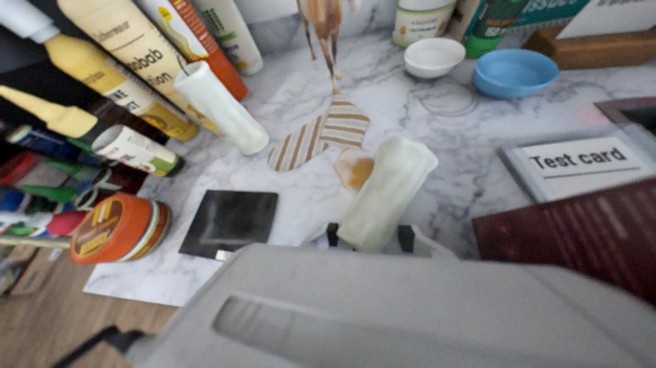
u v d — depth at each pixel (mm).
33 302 1237
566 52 174
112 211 175
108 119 360
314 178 196
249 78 344
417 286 66
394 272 74
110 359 937
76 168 288
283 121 256
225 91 169
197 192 225
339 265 83
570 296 53
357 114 215
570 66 186
